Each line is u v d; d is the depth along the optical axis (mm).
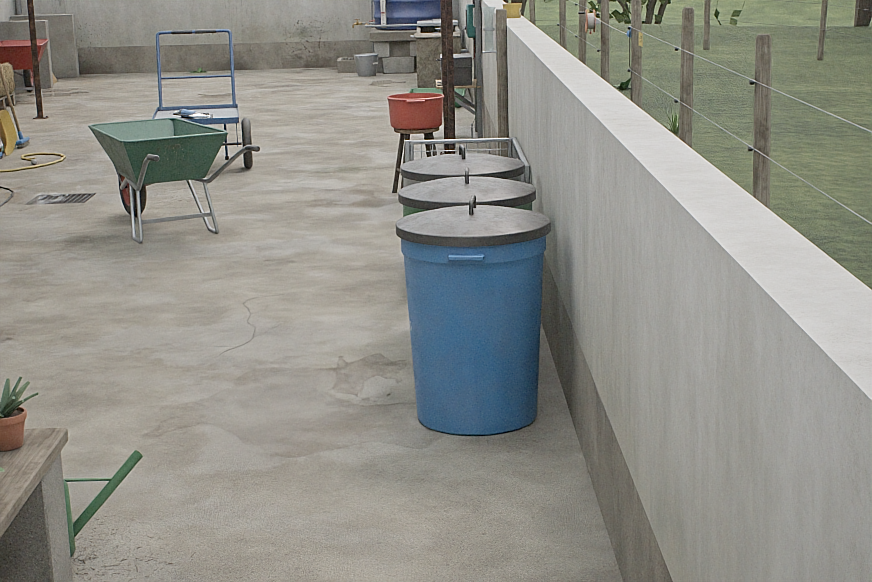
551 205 5783
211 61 19426
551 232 5819
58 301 7106
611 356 3996
